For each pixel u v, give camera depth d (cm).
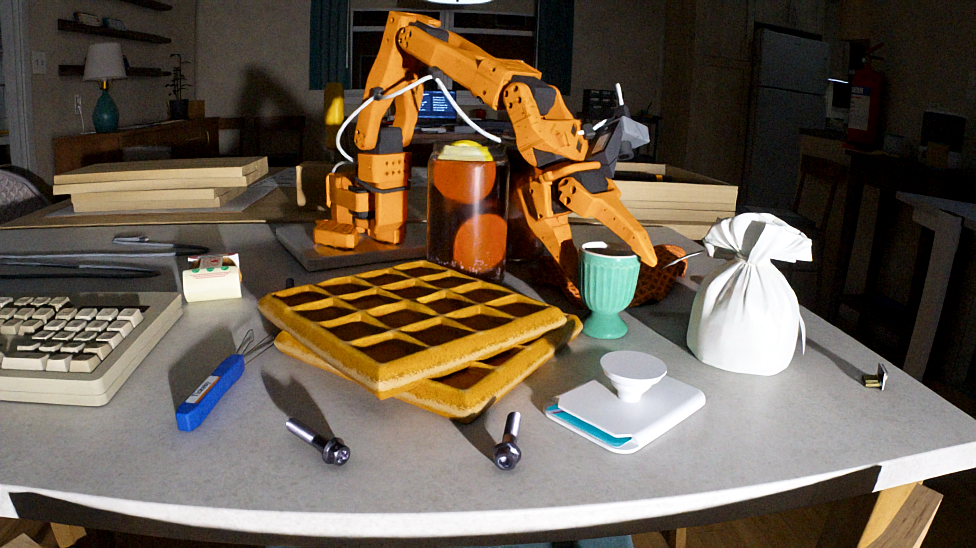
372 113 55.4
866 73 222.8
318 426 31.4
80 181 84.9
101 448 26.9
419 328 38.1
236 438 29.6
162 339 40.9
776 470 28.0
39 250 63.3
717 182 96.9
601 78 494.5
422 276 47.6
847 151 220.6
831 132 278.3
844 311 264.5
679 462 29.1
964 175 169.3
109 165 94.5
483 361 37.4
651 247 42.3
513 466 27.9
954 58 183.5
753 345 38.2
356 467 28.1
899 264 225.6
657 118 464.8
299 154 474.0
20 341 34.1
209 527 24.1
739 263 39.8
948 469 29.1
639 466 28.8
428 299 43.3
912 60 206.9
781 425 32.4
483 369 35.8
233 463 27.4
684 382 37.9
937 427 30.9
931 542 112.6
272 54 458.4
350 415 32.8
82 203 85.0
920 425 31.3
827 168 274.6
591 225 86.7
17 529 106.0
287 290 43.3
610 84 496.9
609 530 26.4
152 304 42.7
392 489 26.6
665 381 36.6
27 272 54.6
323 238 62.6
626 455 29.8
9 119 222.5
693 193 90.5
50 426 28.0
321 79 456.5
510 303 43.7
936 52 192.4
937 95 195.1
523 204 47.9
